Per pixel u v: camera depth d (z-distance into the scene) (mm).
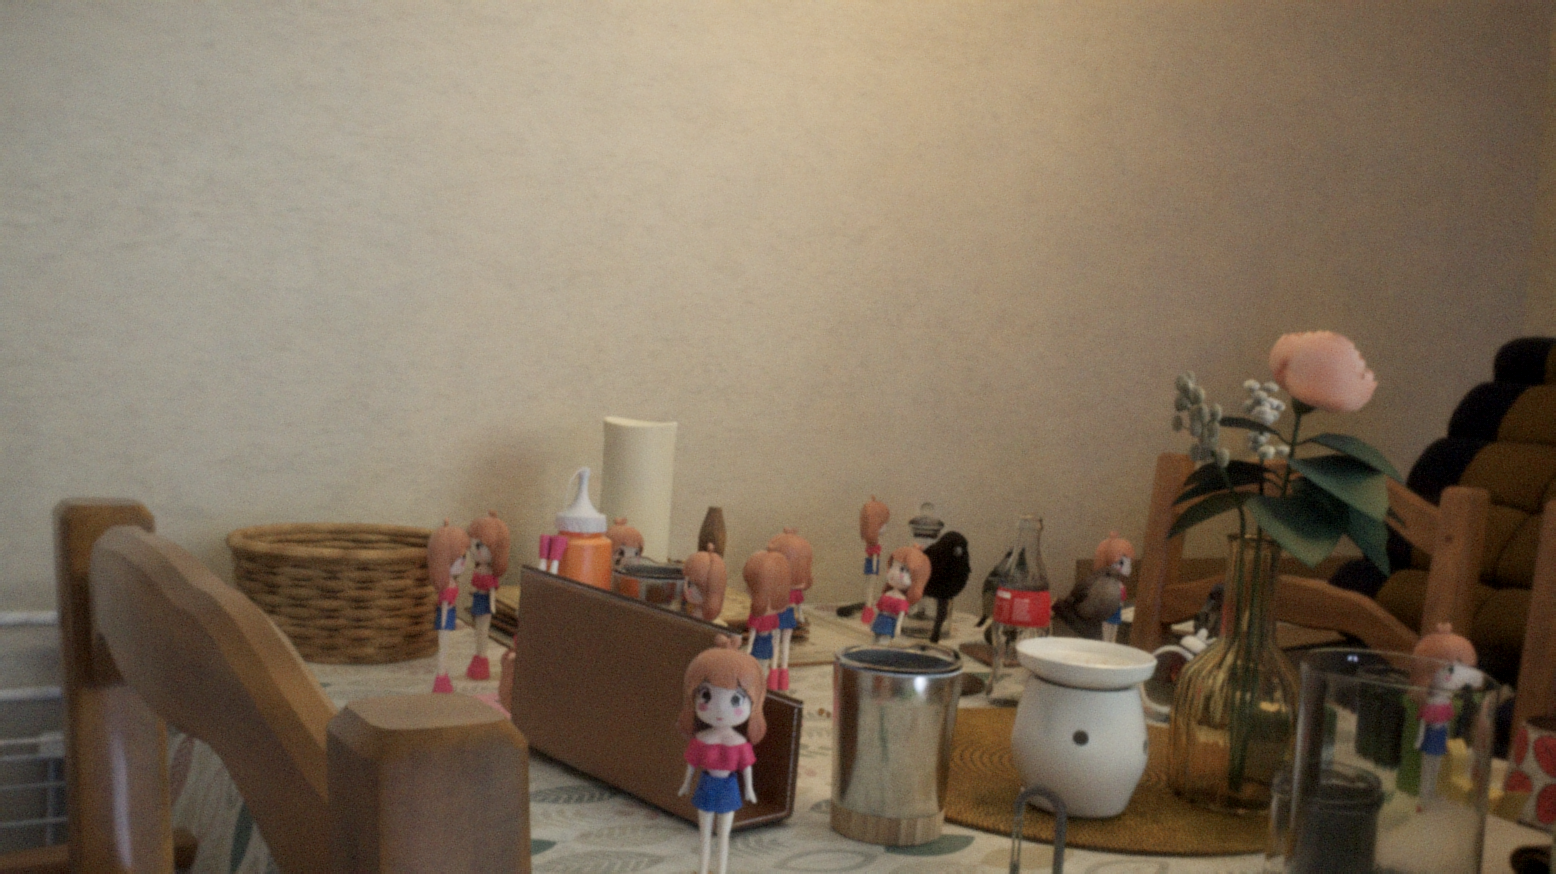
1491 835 995
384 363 1594
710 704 781
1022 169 2026
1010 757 1156
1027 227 2038
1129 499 2179
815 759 1126
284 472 1549
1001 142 2003
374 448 1595
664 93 1739
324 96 1539
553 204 1679
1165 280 2181
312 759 338
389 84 1573
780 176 1829
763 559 1178
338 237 1558
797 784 1057
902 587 1367
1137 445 2179
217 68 1483
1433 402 2530
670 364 1772
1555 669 1308
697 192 1772
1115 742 989
